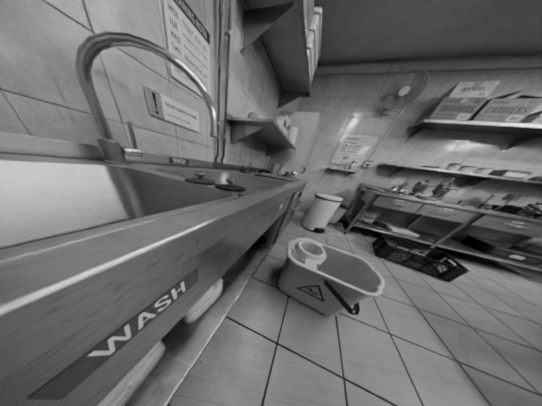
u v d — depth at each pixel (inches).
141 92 18.18
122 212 16.30
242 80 32.55
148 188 14.69
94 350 3.48
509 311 39.37
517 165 59.02
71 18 12.27
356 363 22.57
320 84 68.78
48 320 2.24
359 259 30.85
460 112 51.65
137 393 13.16
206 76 24.54
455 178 67.68
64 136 14.42
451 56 51.90
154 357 14.00
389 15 42.64
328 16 45.54
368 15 43.51
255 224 12.37
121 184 14.96
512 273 62.66
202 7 20.15
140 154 17.89
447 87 55.89
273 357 21.70
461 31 43.70
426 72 50.60
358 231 84.33
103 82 15.19
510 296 46.13
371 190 64.74
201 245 5.37
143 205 16.62
